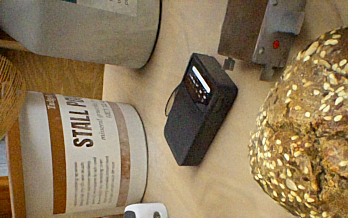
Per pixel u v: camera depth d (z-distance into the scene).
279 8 0.197
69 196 0.424
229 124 0.284
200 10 0.311
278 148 0.178
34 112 0.394
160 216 0.414
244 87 0.262
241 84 0.265
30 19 0.337
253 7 0.206
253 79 0.252
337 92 0.154
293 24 0.194
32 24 0.341
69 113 0.417
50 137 0.392
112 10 0.360
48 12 0.336
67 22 0.349
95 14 0.355
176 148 0.330
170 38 0.372
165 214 0.416
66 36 0.361
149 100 0.442
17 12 0.335
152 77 0.427
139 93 0.474
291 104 0.175
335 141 0.154
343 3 0.181
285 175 0.179
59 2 0.335
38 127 0.388
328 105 0.155
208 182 0.322
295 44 0.213
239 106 0.270
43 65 1.244
